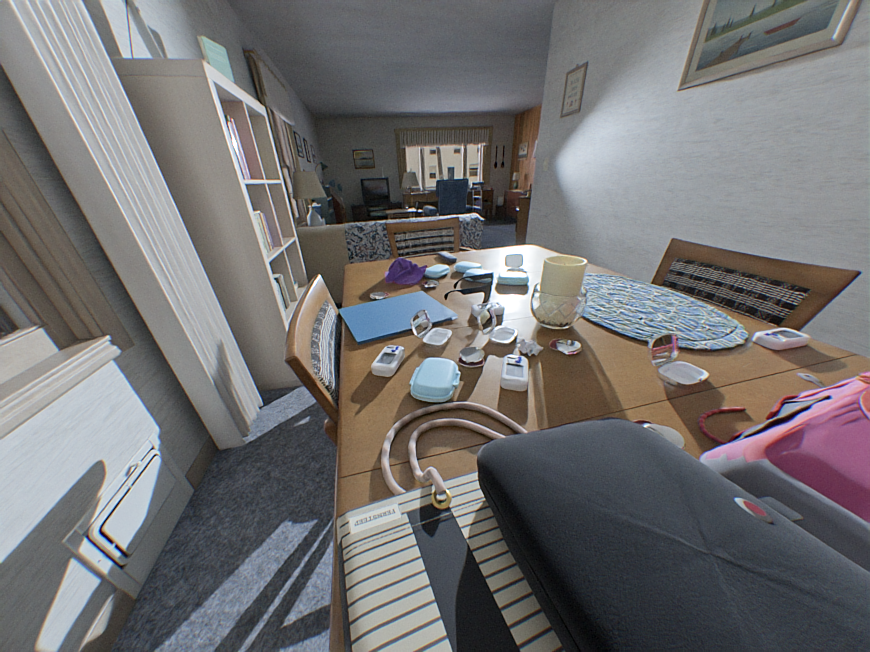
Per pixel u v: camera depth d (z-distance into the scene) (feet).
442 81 14.528
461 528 0.903
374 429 1.548
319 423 4.901
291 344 1.664
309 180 10.214
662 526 0.721
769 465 1.016
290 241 6.347
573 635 0.575
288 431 4.773
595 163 7.635
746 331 2.268
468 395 1.753
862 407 1.083
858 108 3.560
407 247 6.193
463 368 2.002
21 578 2.088
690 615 0.555
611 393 1.712
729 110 4.781
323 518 3.508
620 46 6.514
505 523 0.809
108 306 2.980
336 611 0.900
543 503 0.786
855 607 0.572
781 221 4.353
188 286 3.707
